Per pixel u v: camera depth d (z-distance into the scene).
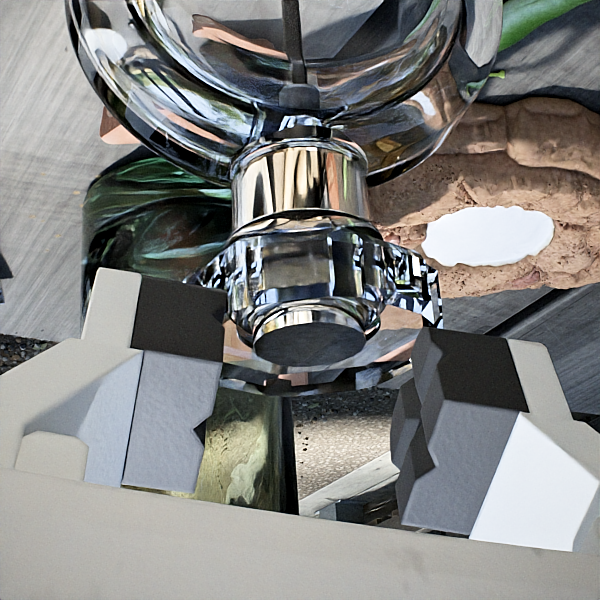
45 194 0.346
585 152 0.315
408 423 0.137
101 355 0.115
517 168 0.315
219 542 0.083
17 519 0.080
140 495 0.087
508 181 0.315
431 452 0.126
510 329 0.467
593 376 0.517
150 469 0.126
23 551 0.078
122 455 0.124
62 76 0.294
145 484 0.127
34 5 0.268
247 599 0.079
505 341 0.135
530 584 0.086
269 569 0.082
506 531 0.126
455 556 0.088
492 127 0.315
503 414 0.124
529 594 0.085
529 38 0.292
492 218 0.337
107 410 0.116
